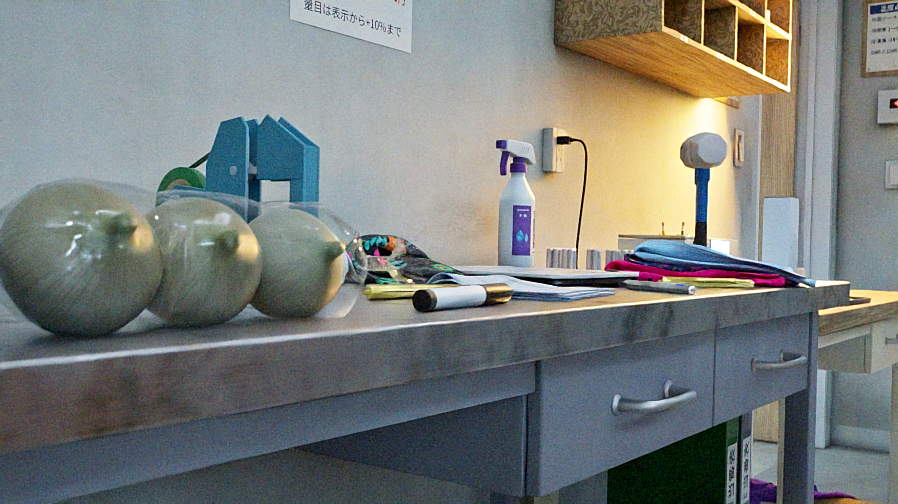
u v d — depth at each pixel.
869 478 3.550
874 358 2.150
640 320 0.867
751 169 3.195
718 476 1.836
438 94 1.749
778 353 1.359
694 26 2.125
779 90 2.634
